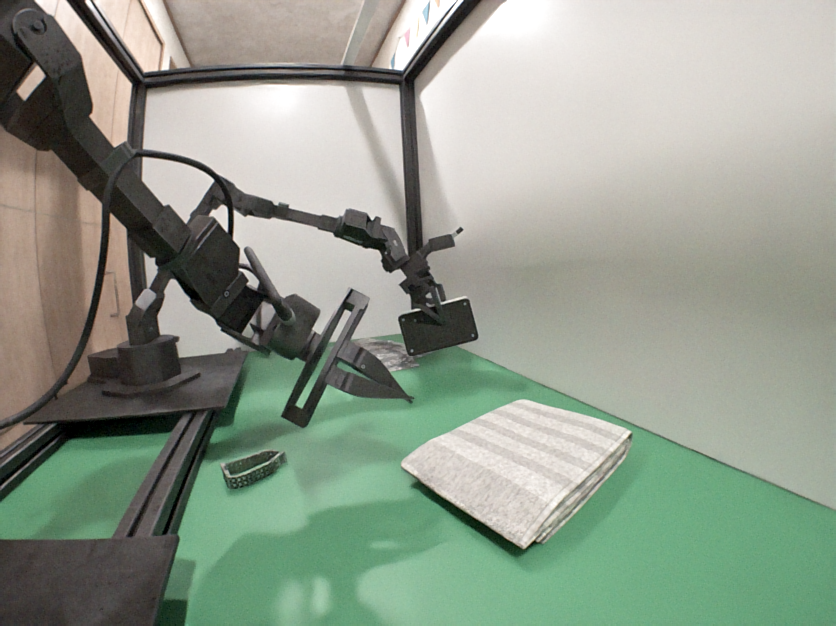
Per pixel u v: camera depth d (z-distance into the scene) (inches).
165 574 6.59
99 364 22.05
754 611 5.25
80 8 15.50
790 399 9.33
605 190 17.79
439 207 38.67
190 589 7.79
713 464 12.16
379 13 59.47
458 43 29.65
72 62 4.88
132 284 32.08
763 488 9.63
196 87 32.90
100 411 16.60
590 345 20.35
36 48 3.98
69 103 5.39
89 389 20.24
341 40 68.34
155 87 30.82
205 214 23.27
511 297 27.93
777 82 8.05
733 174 10.84
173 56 52.08
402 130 42.61
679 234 13.92
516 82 23.14
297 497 13.34
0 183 15.60
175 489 11.23
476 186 30.86
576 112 18.56
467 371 29.46
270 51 67.90
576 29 16.71
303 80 37.60
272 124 37.15
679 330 14.46
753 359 10.92
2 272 16.44
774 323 10.00
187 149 33.82
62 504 10.08
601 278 19.04
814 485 7.99
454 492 12.09
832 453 7.52
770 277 10.03
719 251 12.10
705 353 13.16
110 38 20.12
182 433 15.69
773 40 7.60
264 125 36.82
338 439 18.65
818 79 6.64
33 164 19.31
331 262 42.00
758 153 9.61
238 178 36.65
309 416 12.99
